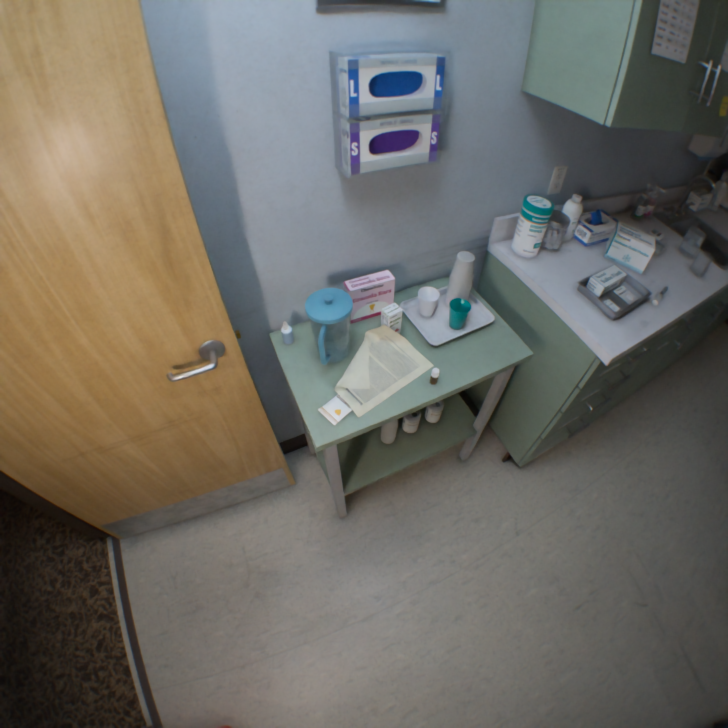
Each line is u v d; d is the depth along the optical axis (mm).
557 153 1125
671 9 482
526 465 1695
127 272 660
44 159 446
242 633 1251
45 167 455
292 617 1301
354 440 1486
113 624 1220
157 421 1003
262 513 1583
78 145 460
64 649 1108
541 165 1140
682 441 1703
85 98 416
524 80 864
